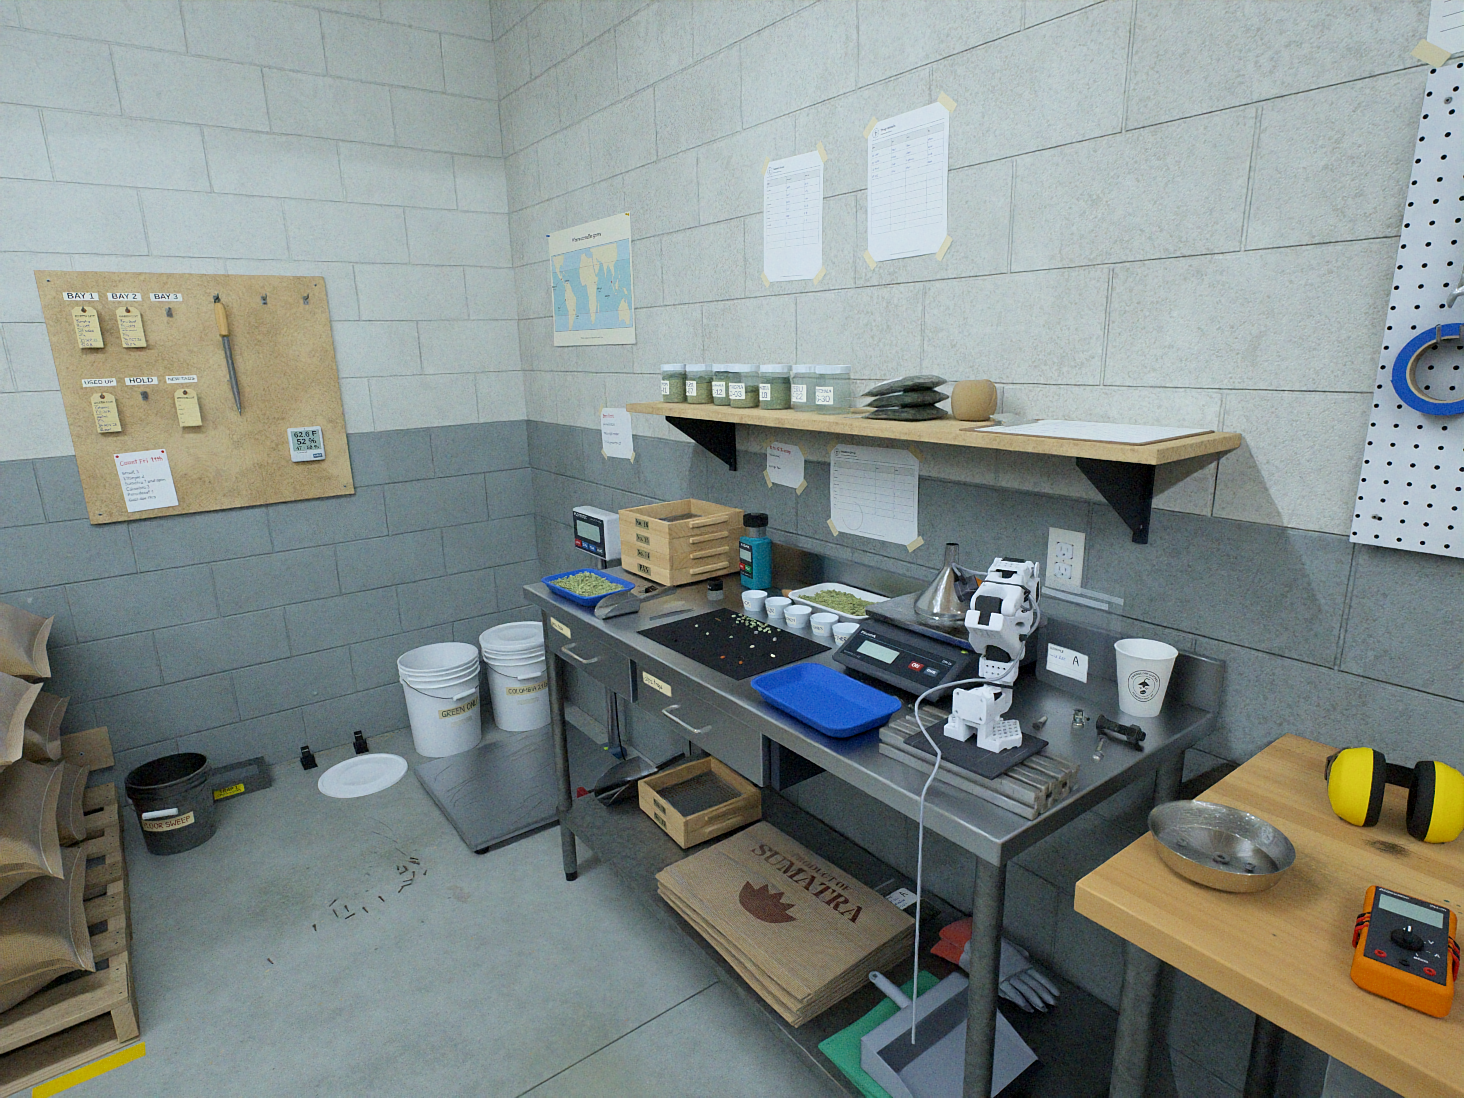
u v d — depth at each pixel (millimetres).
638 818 2294
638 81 2406
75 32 2426
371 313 3044
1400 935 792
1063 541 1548
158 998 2007
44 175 2444
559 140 2843
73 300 2521
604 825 2265
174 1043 1874
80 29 2431
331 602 3149
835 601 1924
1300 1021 776
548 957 2108
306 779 3020
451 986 2020
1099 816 1591
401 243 3060
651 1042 1843
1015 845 1053
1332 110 1117
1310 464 1208
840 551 2053
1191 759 1426
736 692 1493
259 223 2785
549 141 2902
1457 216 1016
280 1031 1900
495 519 3479
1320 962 822
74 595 2674
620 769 2465
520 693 3301
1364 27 1075
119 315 2572
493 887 2387
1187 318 1310
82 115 2469
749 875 1905
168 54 2561
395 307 3089
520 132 3070
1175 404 1347
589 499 3129
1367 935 805
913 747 1191
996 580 1186
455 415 3297
